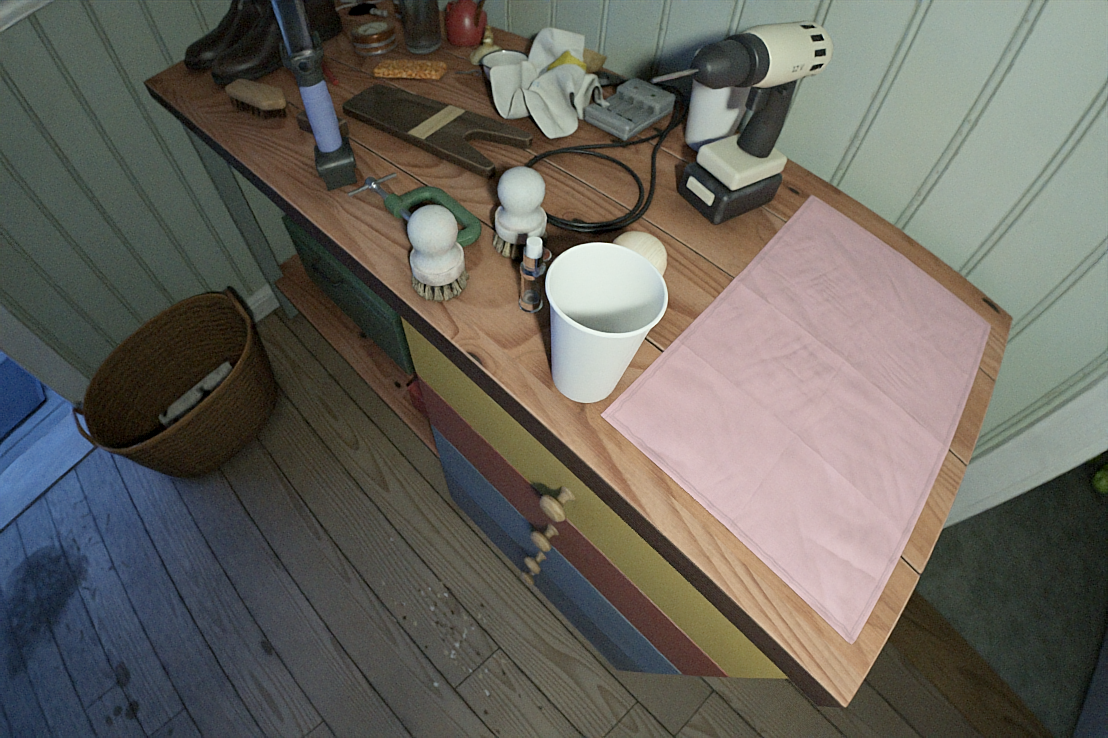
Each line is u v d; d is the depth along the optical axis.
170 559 1.278
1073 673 0.801
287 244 1.543
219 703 1.088
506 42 0.786
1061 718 0.756
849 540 0.350
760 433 0.404
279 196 0.628
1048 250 0.368
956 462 0.366
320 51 0.463
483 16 0.753
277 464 1.389
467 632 1.134
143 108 0.970
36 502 1.400
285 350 1.578
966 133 0.387
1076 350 0.385
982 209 0.417
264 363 1.353
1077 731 0.707
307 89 0.499
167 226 1.215
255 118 0.736
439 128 0.633
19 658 1.156
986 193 0.403
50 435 1.513
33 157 0.860
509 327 0.482
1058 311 0.388
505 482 0.703
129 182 1.061
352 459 1.375
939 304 0.450
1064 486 1.056
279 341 1.598
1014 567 0.988
